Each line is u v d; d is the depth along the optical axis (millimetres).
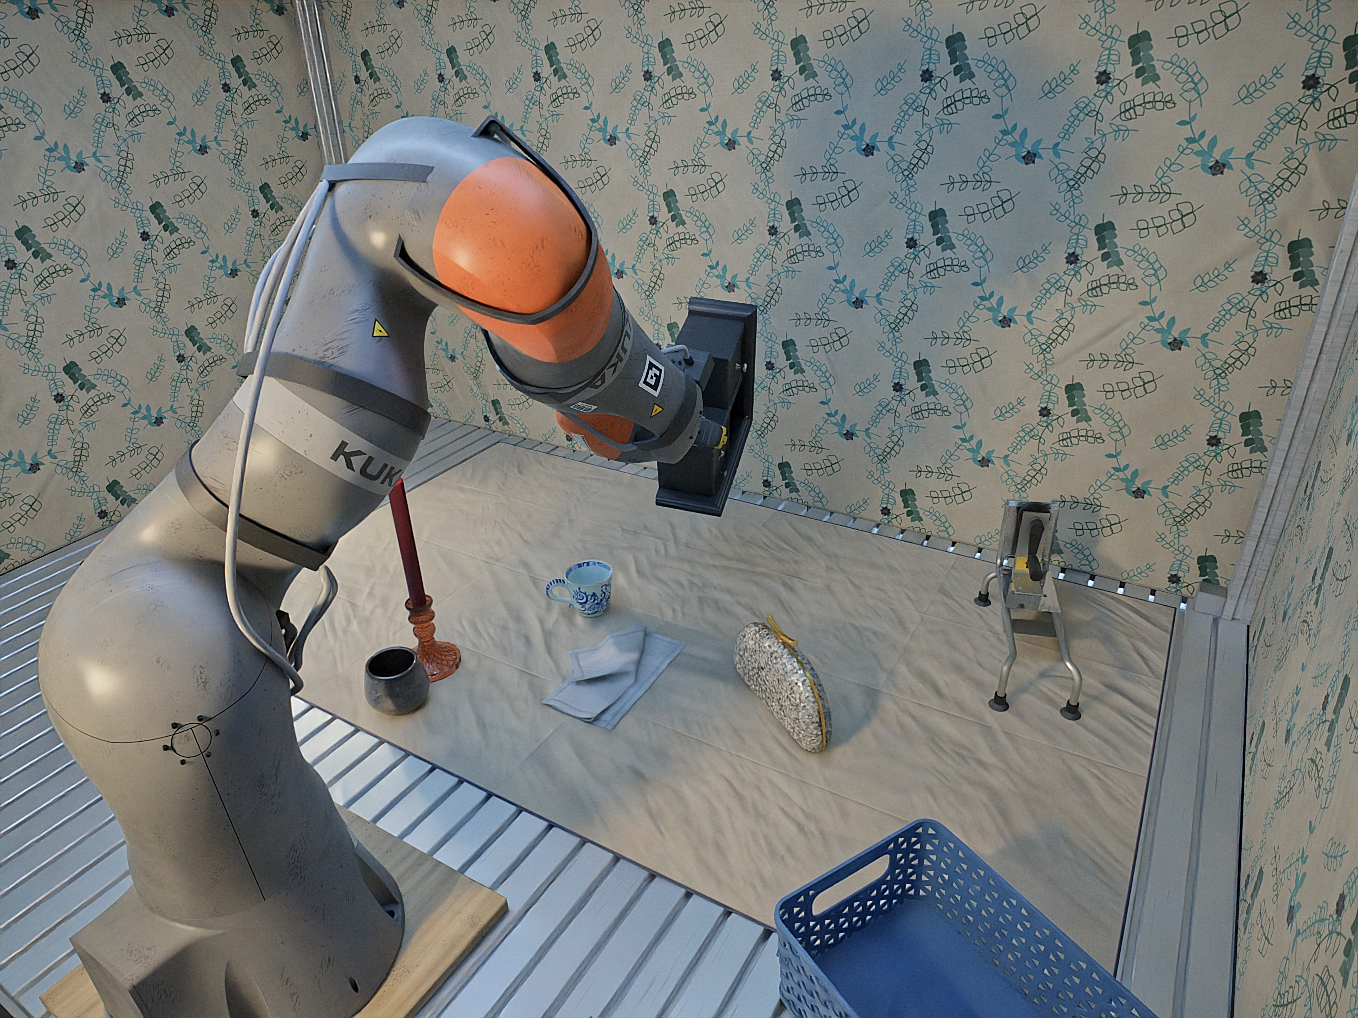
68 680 588
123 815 624
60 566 1540
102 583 628
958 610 1360
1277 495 1219
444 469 1858
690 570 1481
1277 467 1196
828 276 1458
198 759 607
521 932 885
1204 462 1279
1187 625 1311
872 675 1228
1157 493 1333
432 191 624
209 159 1678
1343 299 1083
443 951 848
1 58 1347
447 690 1220
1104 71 1137
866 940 859
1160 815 994
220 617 630
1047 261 1274
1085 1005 734
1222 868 927
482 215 615
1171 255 1189
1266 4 1022
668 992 824
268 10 1707
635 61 1469
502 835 995
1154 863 936
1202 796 1026
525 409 1952
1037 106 1195
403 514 1142
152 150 1582
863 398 1520
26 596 1456
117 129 1522
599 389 868
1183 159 1134
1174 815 993
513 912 905
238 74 1687
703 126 1457
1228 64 1066
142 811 614
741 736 1127
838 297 1465
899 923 874
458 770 1085
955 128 1261
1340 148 1044
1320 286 1115
